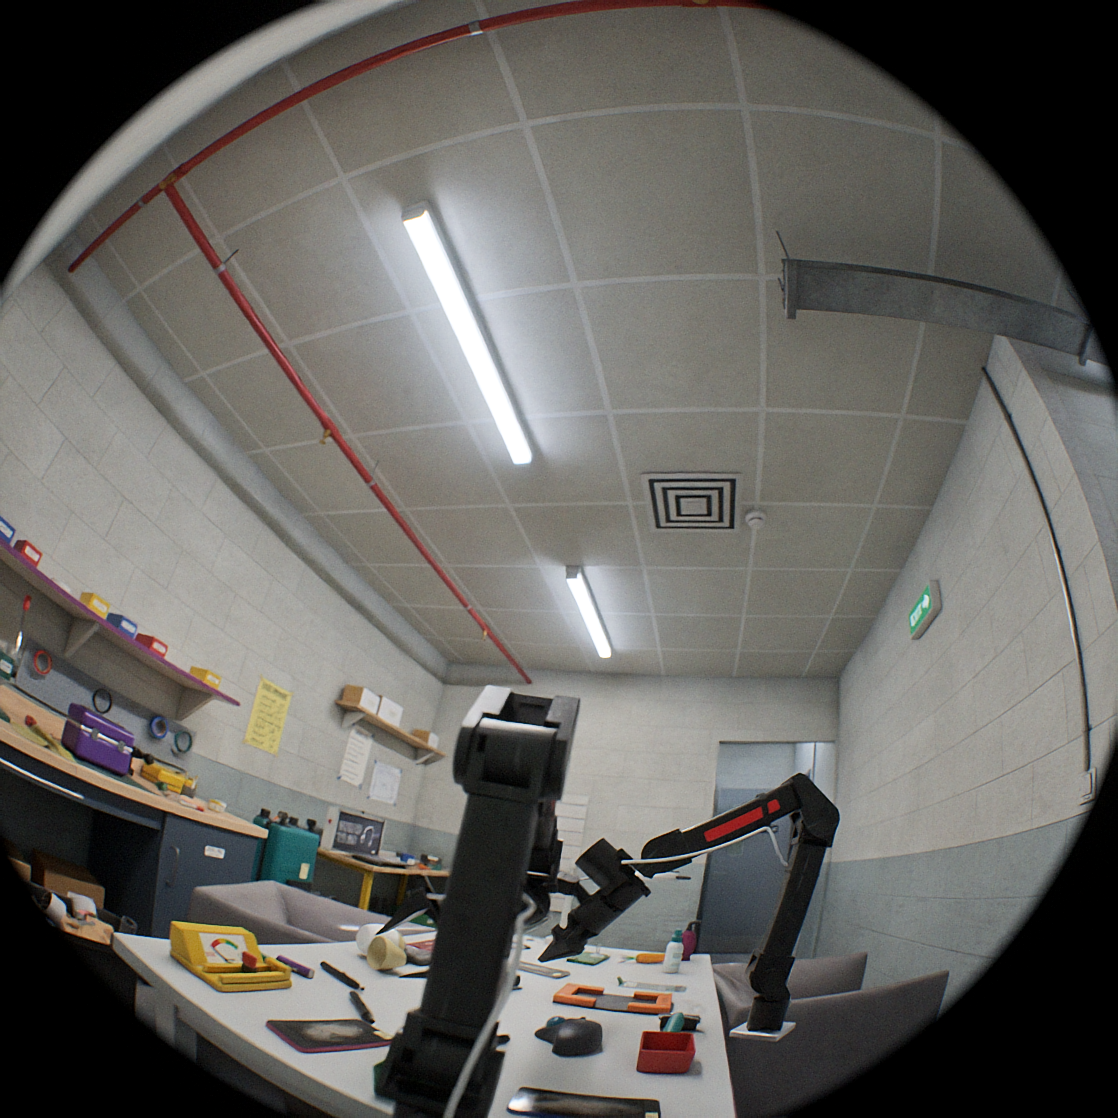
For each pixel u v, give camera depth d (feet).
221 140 3.335
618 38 2.776
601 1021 2.147
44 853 3.820
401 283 5.598
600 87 3.285
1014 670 4.217
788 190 3.790
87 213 3.841
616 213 4.500
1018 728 3.908
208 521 8.176
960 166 2.683
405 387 7.122
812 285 4.065
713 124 3.398
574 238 4.844
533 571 11.045
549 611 12.552
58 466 5.133
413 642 15.004
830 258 4.299
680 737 14.011
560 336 6.032
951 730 5.808
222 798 8.058
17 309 3.794
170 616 7.358
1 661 3.487
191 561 7.821
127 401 6.239
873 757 9.407
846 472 6.961
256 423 8.159
